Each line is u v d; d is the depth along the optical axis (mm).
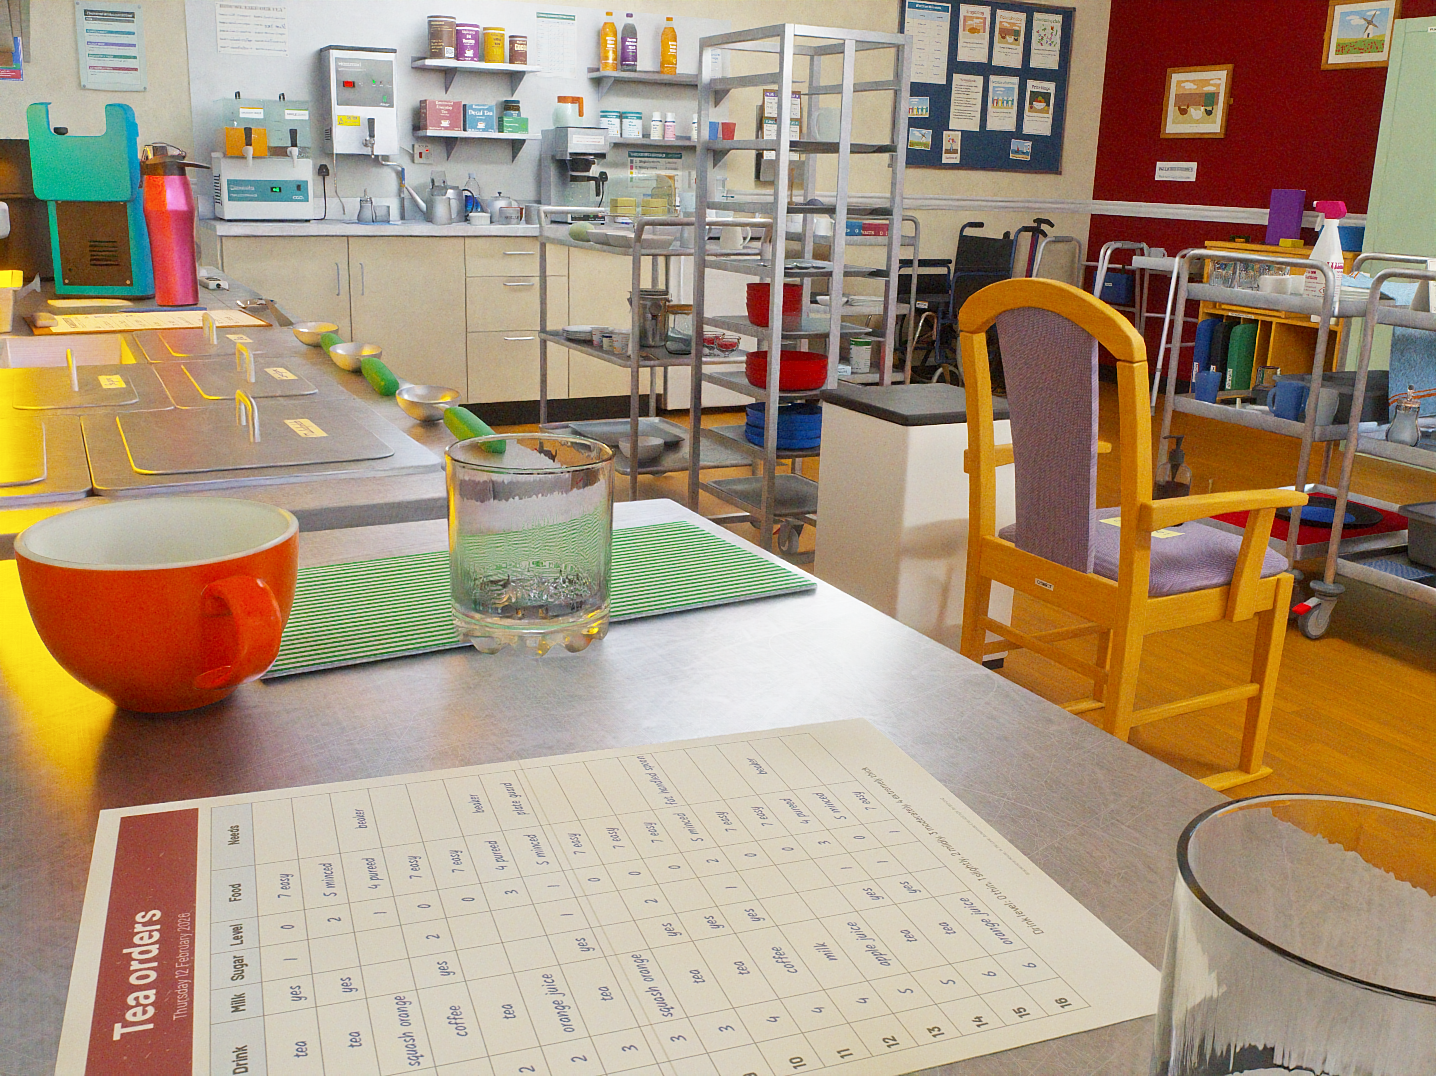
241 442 1100
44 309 2120
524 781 483
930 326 7430
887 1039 343
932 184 7318
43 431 1124
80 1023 338
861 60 6913
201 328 1914
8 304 1818
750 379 3590
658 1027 346
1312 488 4270
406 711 543
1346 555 3439
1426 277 3071
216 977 360
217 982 358
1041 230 7328
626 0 6251
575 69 6218
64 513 549
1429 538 3390
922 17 6999
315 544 777
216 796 464
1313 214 6476
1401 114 5505
